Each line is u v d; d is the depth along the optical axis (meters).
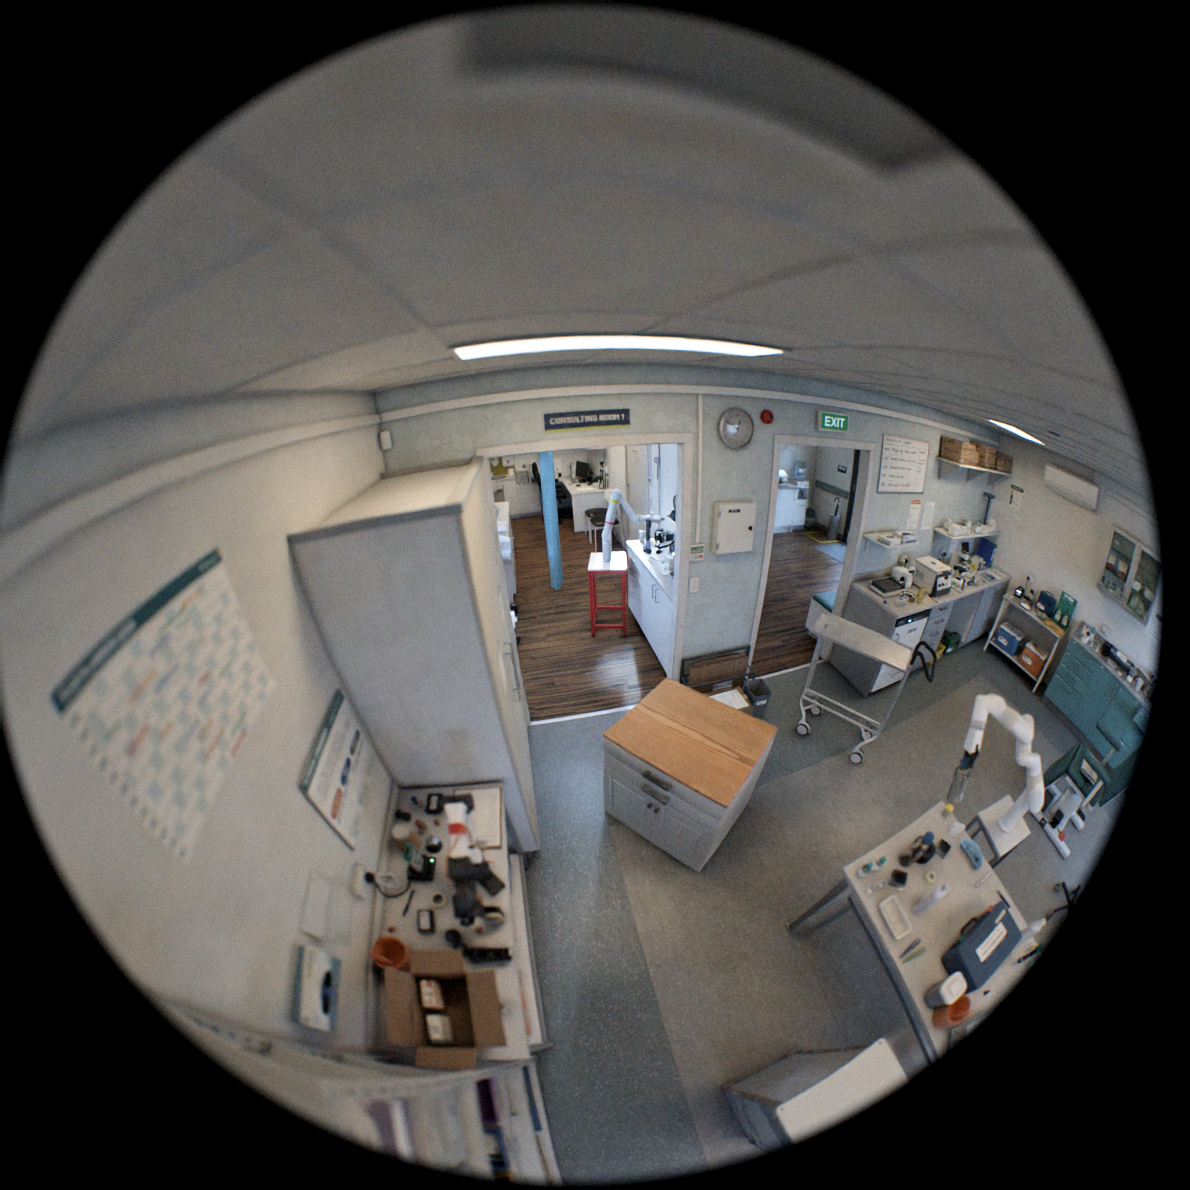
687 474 2.399
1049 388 0.345
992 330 0.282
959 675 2.851
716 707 2.121
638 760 1.890
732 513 2.494
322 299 0.373
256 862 0.581
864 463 2.601
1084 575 1.643
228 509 0.740
